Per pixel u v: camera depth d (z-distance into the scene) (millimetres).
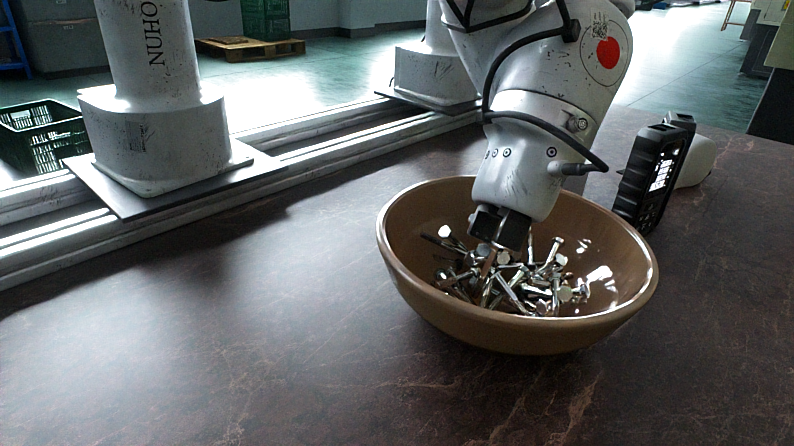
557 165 282
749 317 367
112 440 250
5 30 3606
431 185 395
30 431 252
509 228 305
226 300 357
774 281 413
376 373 301
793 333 352
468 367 309
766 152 730
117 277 376
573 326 246
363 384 293
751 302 384
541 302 308
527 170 293
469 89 761
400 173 585
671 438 267
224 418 266
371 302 363
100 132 435
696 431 272
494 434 265
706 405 289
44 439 248
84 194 480
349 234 451
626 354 326
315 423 267
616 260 343
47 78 3851
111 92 459
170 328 328
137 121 409
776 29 5148
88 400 272
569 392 294
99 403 270
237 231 447
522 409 281
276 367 302
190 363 301
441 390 291
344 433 262
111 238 404
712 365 319
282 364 304
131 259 398
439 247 399
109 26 389
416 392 289
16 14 3751
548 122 288
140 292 361
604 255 357
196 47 5109
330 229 458
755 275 420
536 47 300
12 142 2146
